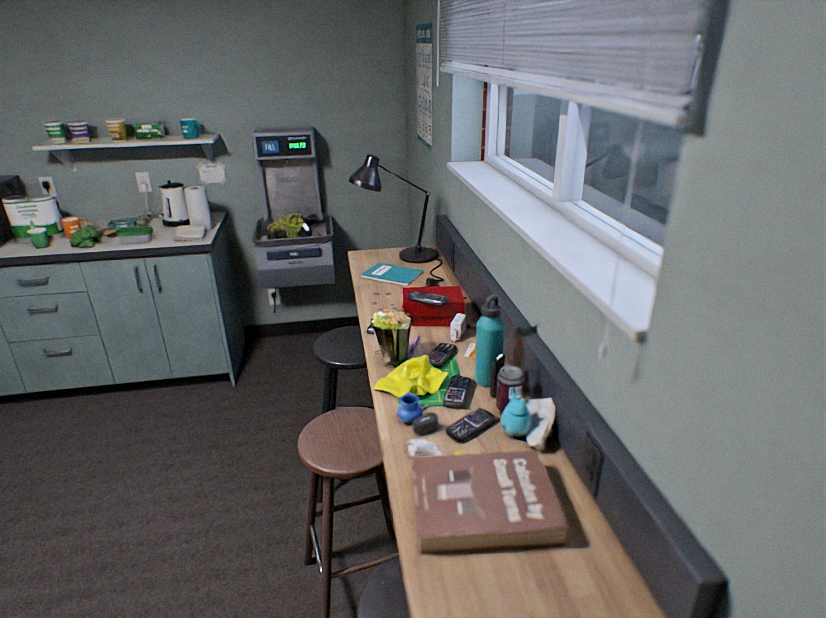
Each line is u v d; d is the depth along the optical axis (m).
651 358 0.955
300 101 3.206
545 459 1.241
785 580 0.701
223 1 2.934
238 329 3.552
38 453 2.765
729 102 0.724
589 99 1.004
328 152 3.355
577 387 1.248
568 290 1.267
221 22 2.973
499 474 1.140
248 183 3.355
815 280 0.619
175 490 2.521
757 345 0.712
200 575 2.117
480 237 1.957
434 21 2.379
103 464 2.685
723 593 0.822
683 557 0.839
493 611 0.915
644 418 0.994
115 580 2.104
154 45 2.967
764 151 0.674
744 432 0.749
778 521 0.704
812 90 0.602
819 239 0.610
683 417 0.880
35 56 2.901
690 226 0.823
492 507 1.060
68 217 3.268
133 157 3.187
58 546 2.251
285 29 3.037
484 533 1.005
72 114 3.043
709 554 0.846
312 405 3.091
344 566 2.143
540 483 1.115
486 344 1.443
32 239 2.789
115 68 2.983
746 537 0.763
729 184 0.737
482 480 1.125
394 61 3.197
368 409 1.886
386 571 1.311
